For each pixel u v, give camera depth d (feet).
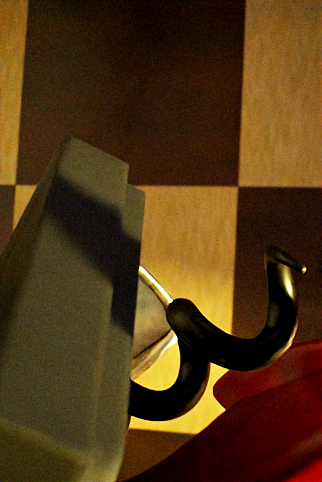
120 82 0.649
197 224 0.625
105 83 0.652
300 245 0.603
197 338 0.285
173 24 0.640
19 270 0.191
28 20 0.675
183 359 0.312
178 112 0.634
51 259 0.190
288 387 0.196
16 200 0.667
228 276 0.616
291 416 0.186
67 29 0.664
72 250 0.197
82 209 0.216
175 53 0.638
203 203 0.625
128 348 0.185
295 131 0.609
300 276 0.602
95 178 0.234
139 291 0.377
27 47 0.673
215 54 0.629
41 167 0.663
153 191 0.636
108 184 0.235
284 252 0.278
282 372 0.405
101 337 0.174
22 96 0.672
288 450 0.178
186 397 0.304
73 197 0.219
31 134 0.667
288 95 0.612
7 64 0.677
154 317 0.380
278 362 0.407
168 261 0.630
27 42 0.673
